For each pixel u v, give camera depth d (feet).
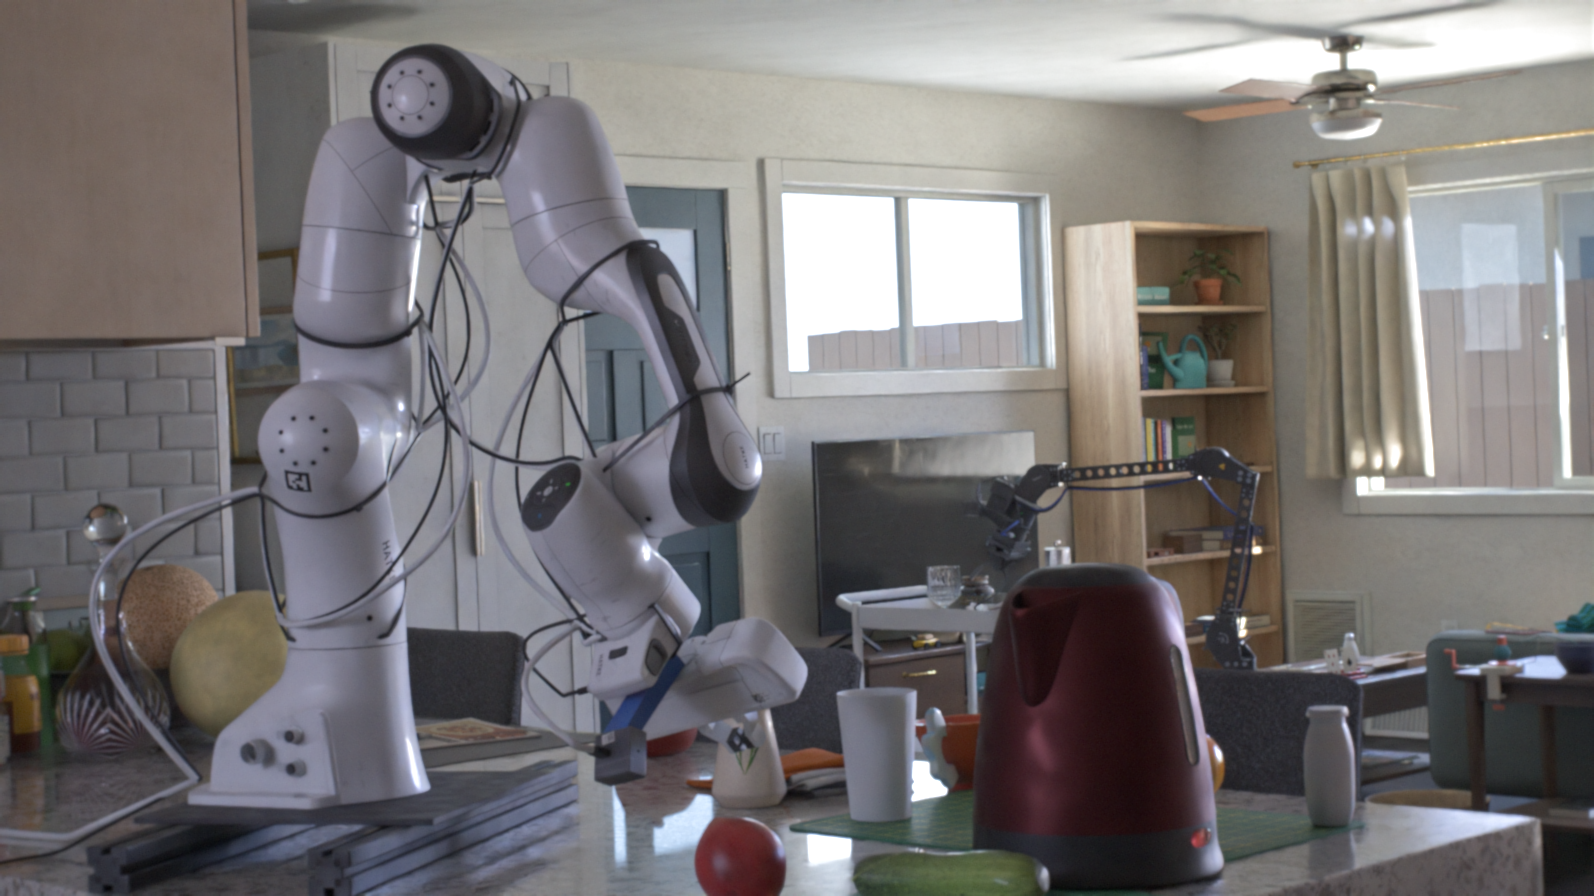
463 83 7.567
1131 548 31.204
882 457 28.631
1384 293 31.560
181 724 11.316
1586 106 29.960
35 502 11.959
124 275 11.127
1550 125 30.292
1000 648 6.902
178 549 12.480
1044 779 6.723
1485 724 23.860
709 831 6.609
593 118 7.758
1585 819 21.929
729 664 7.523
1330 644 32.458
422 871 7.422
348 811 7.612
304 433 7.566
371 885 7.171
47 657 10.914
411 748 7.935
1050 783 6.714
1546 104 30.319
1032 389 31.361
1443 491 31.631
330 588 7.805
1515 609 30.825
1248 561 19.175
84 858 7.896
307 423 7.570
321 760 7.775
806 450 28.696
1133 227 31.095
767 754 8.376
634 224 7.736
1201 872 6.770
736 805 8.357
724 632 7.630
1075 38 26.524
